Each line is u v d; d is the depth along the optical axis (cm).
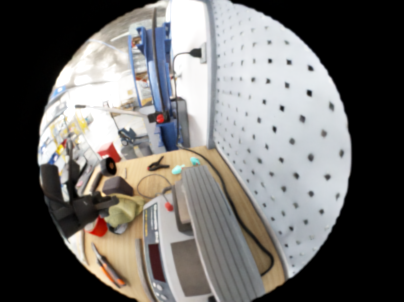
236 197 27.1
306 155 8.0
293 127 9.4
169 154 45.1
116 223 17.6
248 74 14.1
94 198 12.0
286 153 11.4
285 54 5.1
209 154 43.7
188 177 7.6
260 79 12.1
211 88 28.6
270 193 15.5
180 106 104.3
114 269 8.2
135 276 9.0
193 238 13.9
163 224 15.9
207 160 39.5
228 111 25.4
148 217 18.9
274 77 9.4
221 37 14.7
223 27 11.4
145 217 19.6
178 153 45.4
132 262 12.4
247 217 21.9
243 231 19.2
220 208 5.5
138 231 19.7
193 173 7.9
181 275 8.3
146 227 17.5
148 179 34.1
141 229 20.3
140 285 6.8
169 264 10.0
